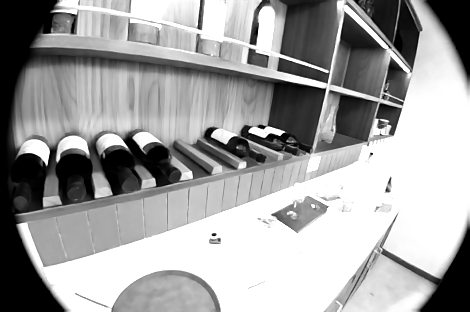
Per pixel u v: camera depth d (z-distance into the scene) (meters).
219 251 0.915
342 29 1.067
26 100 0.434
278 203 1.377
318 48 0.807
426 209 1.917
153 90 0.649
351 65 1.393
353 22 0.929
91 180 0.434
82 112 0.538
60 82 0.479
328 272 0.866
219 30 0.542
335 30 0.744
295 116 0.929
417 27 1.537
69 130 0.529
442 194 1.794
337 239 1.091
